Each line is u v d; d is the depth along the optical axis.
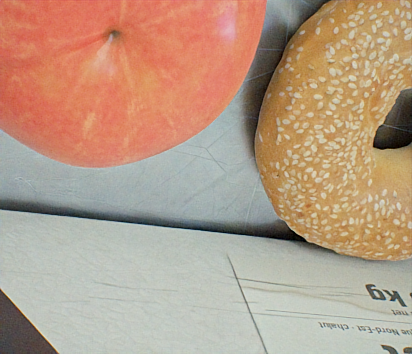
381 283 0.326
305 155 0.302
